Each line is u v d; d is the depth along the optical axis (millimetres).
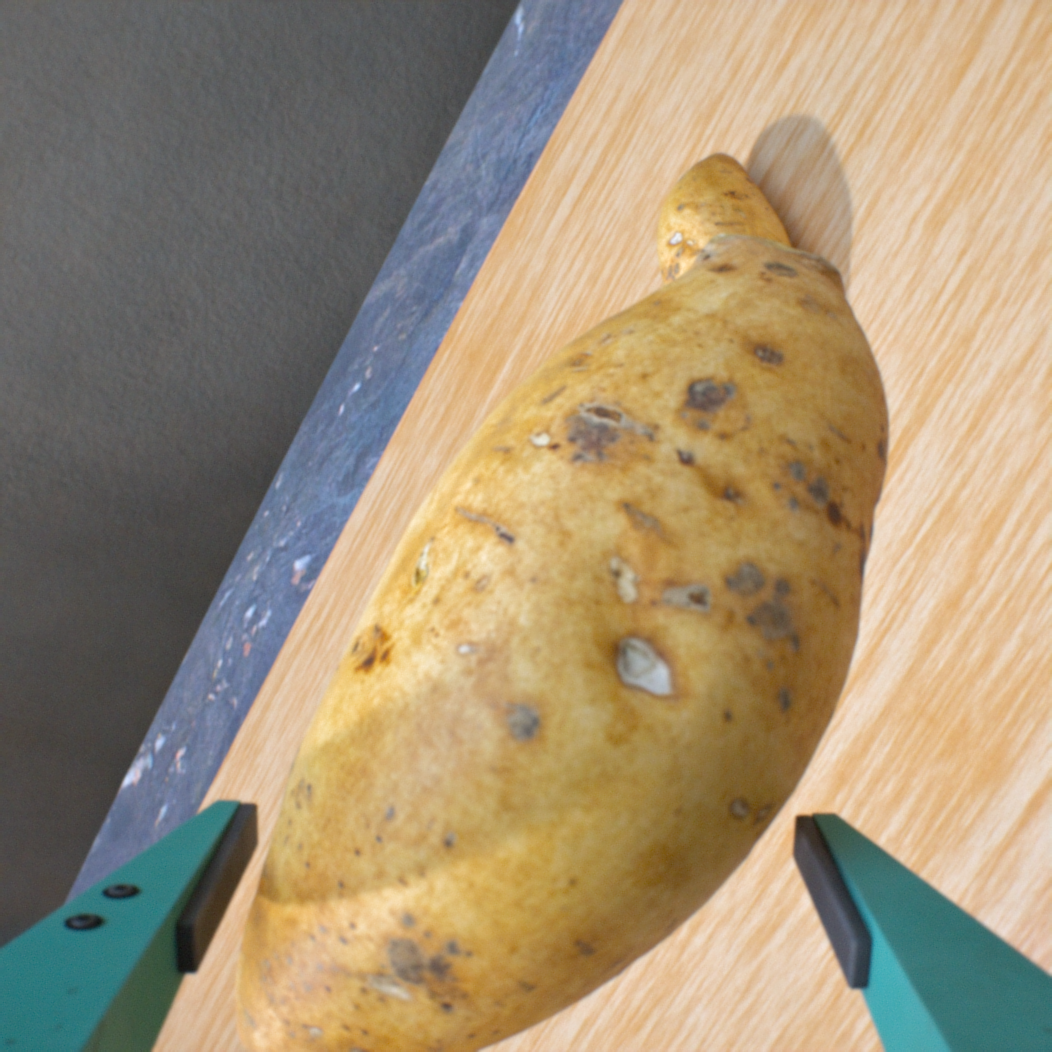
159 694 1566
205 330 1400
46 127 1237
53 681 1493
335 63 1340
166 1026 804
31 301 1301
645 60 701
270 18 1290
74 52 1219
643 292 653
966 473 491
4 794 1525
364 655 148
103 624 1492
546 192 736
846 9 600
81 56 1224
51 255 1291
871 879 143
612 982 553
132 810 909
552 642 135
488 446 154
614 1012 547
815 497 147
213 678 871
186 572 1514
